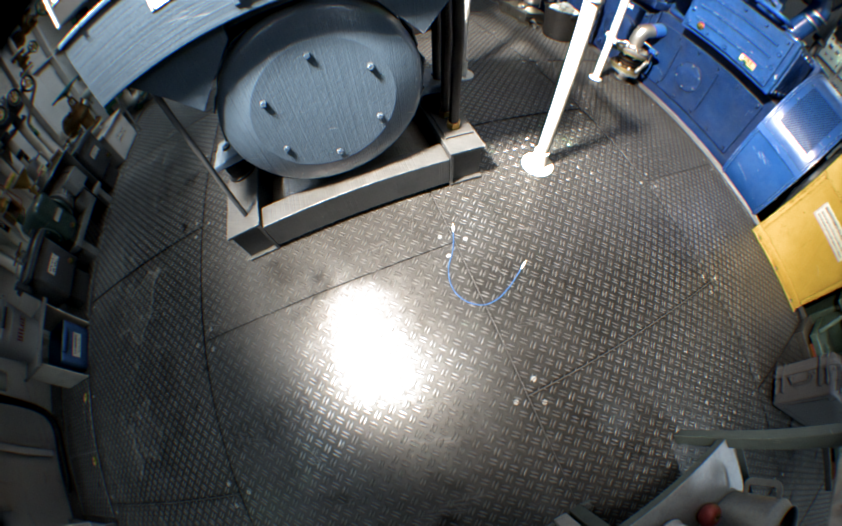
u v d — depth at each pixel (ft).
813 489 1.614
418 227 2.940
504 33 4.914
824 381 1.476
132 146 3.761
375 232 2.906
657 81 4.045
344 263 2.770
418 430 2.250
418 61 1.804
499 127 3.568
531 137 3.524
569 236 2.973
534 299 2.702
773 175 2.559
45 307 1.352
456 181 3.128
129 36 0.502
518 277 2.778
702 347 2.556
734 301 2.779
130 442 1.828
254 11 0.970
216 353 2.366
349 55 1.500
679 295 2.776
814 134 1.682
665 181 3.419
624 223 3.083
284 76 1.414
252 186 2.523
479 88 3.924
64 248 2.037
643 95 4.325
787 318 2.717
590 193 3.215
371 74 1.705
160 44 0.689
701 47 2.824
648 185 3.354
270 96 1.487
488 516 1.989
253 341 2.442
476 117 3.630
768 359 2.491
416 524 1.944
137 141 3.810
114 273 2.608
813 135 1.702
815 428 0.787
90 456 1.551
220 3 0.731
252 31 1.070
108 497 1.405
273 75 1.366
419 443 2.210
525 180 3.228
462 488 2.080
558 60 4.527
